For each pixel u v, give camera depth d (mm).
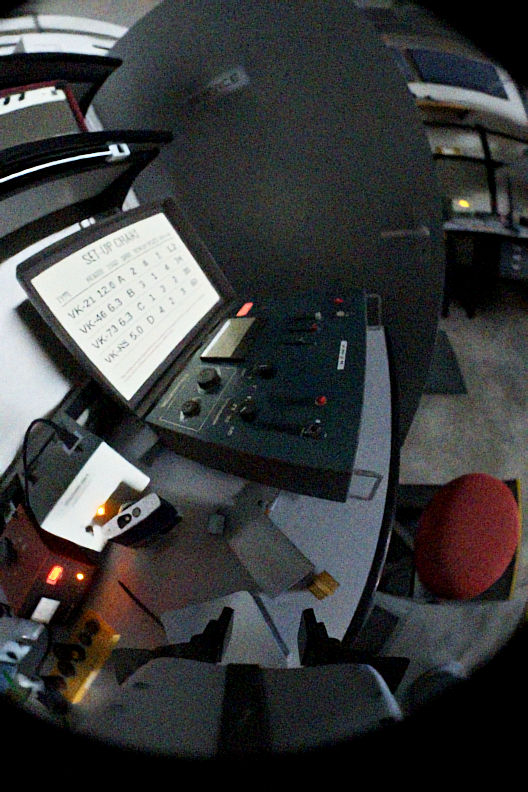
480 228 744
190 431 325
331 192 454
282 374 346
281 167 469
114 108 468
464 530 225
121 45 229
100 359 381
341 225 502
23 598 130
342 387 282
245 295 843
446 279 1139
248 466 297
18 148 147
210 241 753
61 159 225
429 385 1053
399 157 294
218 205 640
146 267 473
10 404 444
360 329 352
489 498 230
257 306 554
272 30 149
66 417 440
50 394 547
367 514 236
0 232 325
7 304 434
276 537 236
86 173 360
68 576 213
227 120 420
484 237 763
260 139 432
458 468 645
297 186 488
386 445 300
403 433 838
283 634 142
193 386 404
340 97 255
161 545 302
